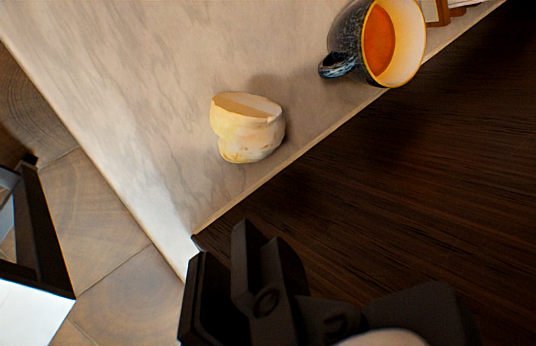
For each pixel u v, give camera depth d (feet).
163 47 0.814
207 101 0.888
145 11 0.782
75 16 0.720
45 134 3.053
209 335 0.390
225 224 0.914
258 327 0.335
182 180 0.893
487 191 0.683
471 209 0.663
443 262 0.597
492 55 1.098
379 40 1.011
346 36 0.903
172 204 0.892
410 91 1.111
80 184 3.258
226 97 0.867
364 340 0.235
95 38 0.744
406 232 0.677
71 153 3.177
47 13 0.696
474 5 1.118
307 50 1.006
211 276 0.462
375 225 0.720
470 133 0.840
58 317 1.261
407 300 0.295
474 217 0.646
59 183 3.173
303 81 1.018
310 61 1.018
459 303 0.274
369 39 0.992
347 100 1.112
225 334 0.412
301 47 0.995
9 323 1.188
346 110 1.117
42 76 0.711
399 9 0.980
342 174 0.899
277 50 0.959
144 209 0.859
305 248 0.742
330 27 1.031
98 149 0.785
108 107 0.780
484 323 0.498
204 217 0.942
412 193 0.753
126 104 0.797
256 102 0.878
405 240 0.663
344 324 0.299
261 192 0.970
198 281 0.445
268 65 0.954
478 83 1.001
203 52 0.861
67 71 0.730
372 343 0.230
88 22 0.733
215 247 0.855
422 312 0.280
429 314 0.276
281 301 0.341
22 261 1.513
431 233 0.653
